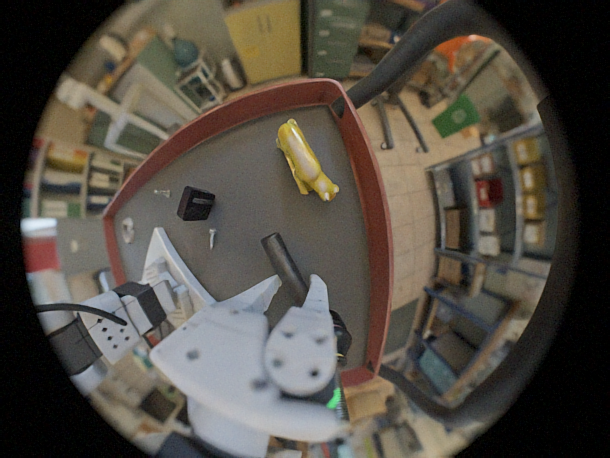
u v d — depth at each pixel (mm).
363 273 111
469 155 386
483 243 369
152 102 386
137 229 120
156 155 89
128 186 96
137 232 121
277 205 111
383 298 90
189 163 112
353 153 102
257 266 113
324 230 110
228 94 881
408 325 923
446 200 695
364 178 97
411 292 910
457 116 486
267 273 113
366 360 120
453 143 810
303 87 82
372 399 83
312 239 111
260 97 84
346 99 75
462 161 554
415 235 889
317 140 107
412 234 889
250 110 97
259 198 111
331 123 106
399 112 836
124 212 122
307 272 112
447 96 708
